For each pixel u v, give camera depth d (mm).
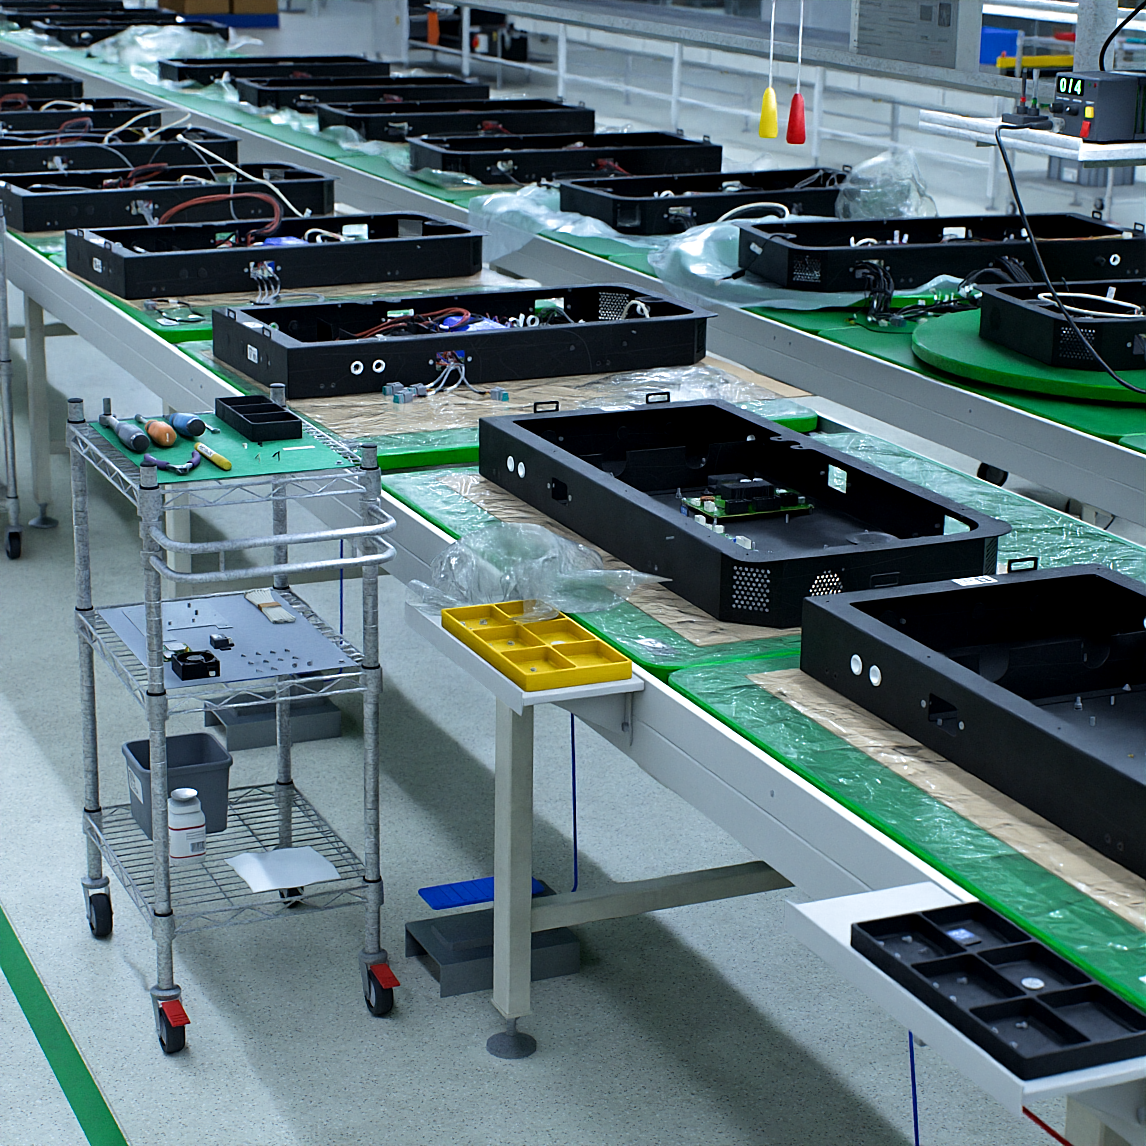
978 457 4854
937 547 3400
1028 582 3219
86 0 14718
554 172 7792
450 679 5587
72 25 12961
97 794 4198
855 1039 3920
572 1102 3707
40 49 12460
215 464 3754
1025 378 4801
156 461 3718
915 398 5046
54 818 4754
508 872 3755
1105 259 5870
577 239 6684
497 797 3763
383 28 21432
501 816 3756
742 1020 3976
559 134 8221
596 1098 3720
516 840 3743
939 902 2501
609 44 17423
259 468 3733
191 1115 3652
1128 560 3699
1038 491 7340
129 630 4001
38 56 12232
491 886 4118
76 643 5795
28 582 6267
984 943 2399
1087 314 5316
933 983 2312
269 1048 3858
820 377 5396
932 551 3399
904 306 5667
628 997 4049
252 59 11051
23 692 5456
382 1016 3969
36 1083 3740
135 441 3799
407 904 4391
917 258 5724
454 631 3315
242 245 6100
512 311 5325
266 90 9623
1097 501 4508
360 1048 3863
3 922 4293
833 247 5683
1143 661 3115
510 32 18991
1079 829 2625
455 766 5056
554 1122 3648
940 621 3230
